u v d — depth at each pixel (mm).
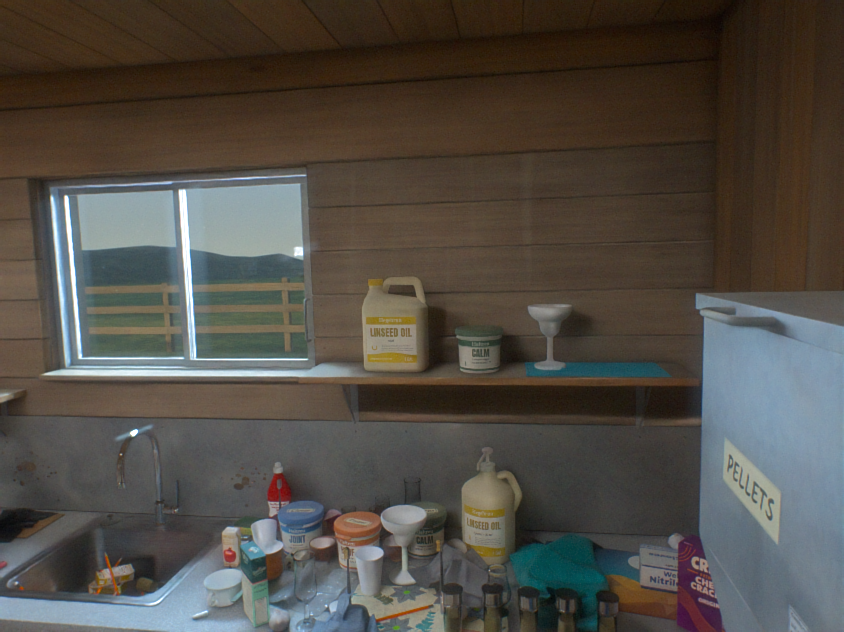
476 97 1811
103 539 2029
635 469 1856
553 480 1899
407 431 1954
